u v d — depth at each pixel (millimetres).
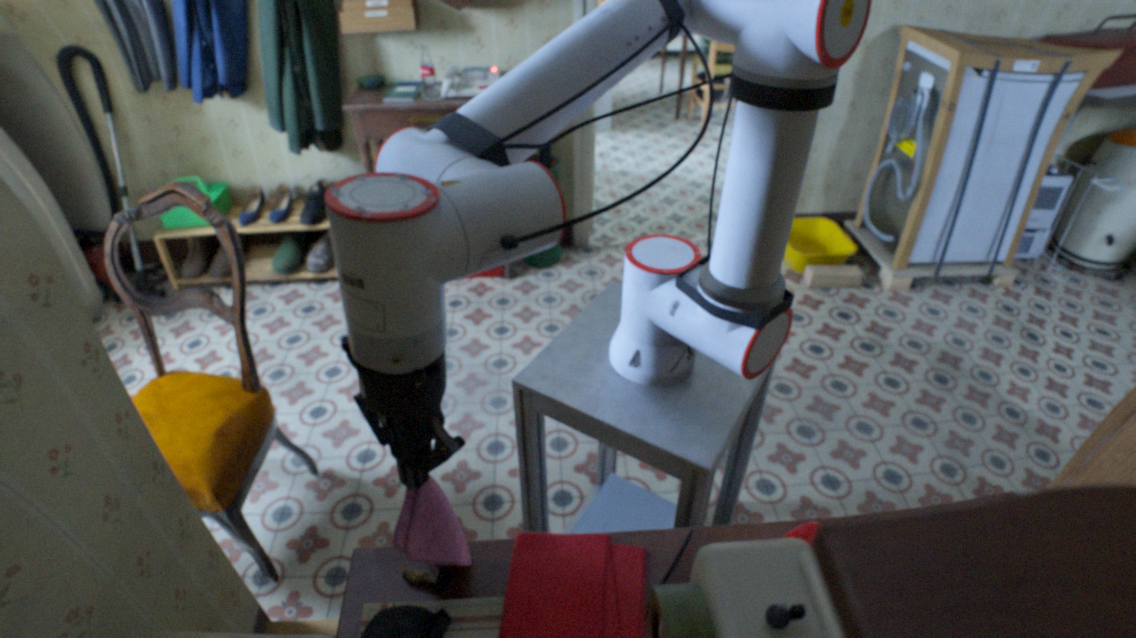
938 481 1738
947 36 2175
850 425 1928
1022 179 2254
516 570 722
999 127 2137
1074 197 2674
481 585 717
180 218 2366
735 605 418
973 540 216
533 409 1000
